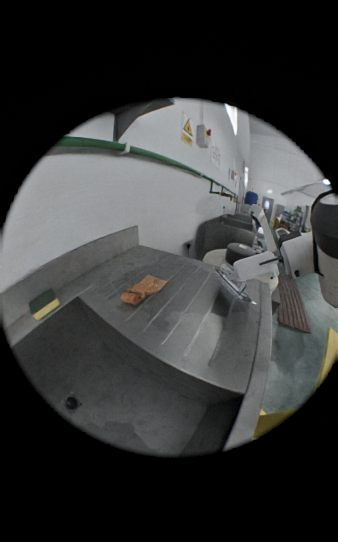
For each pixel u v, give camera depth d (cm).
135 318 29.3
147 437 21.1
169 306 33.0
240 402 15.0
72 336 33.8
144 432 22.4
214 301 34.8
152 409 29.5
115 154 35.6
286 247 20.1
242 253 70.5
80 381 32.5
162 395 34.0
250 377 18.1
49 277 30.6
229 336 26.0
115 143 28.5
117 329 26.4
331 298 11.7
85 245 40.1
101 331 37.9
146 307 32.3
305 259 17.3
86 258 42.1
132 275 43.4
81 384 31.6
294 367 77.5
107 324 28.2
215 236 125.3
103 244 47.0
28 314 23.9
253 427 10.1
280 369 80.0
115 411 26.8
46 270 29.1
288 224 498.2
